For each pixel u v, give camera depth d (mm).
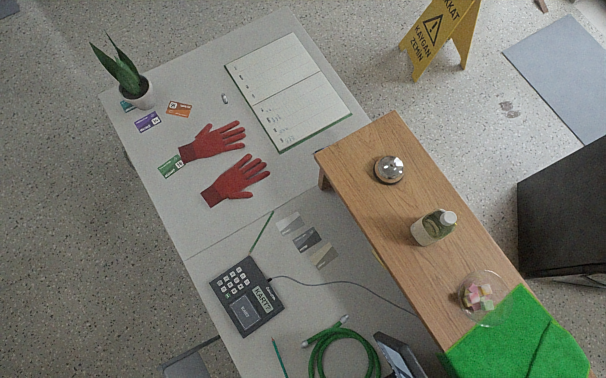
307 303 1118
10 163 2019
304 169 1246
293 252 1163
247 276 1107
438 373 1068
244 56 1360
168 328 1786
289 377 1057
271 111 1295
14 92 2148
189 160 1237
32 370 1720
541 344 850
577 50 2308
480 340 861
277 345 1081
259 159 1238
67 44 2252
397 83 2219
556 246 1630
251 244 1168
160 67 1352
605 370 1770
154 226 1932
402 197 963
